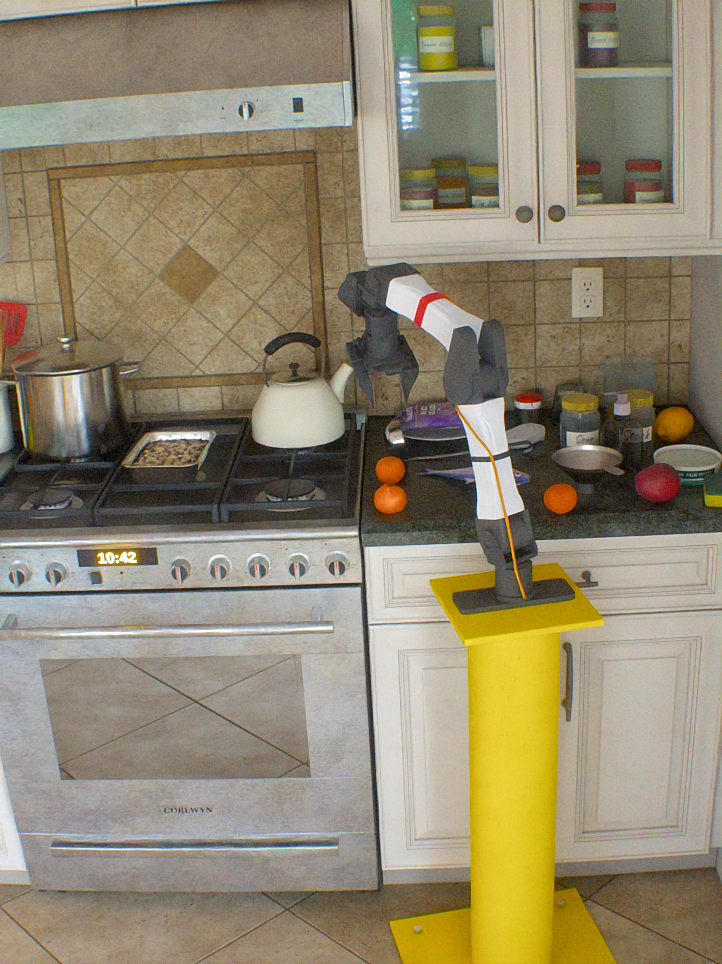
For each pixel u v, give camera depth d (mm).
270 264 2786
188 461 2479
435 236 2421
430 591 2376
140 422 2832
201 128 2197
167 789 2494
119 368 2634
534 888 2252
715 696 2440
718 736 2466
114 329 2844
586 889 2642
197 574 2334
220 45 2221
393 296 2128
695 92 2311
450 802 2532
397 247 2425
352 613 2347
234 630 2287
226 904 2657
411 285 2114
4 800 2564
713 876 2646
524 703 2107
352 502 2433
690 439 2656
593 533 2289
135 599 2347
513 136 2349
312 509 2409
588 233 2412
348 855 2555
